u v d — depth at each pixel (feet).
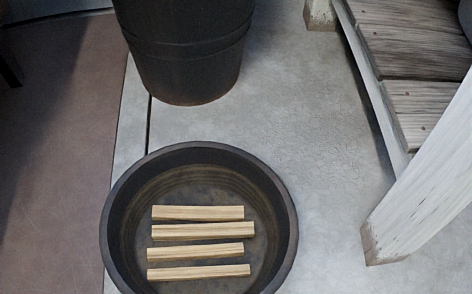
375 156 2.321
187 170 2.079
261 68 2.705
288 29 2.958
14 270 1.833
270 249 1.918
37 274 1.837
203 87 2.349
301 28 2.972
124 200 1.880
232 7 1.867
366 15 1.973
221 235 1.946
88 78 2.613
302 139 2.377
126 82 2.610
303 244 2.006
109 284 1.854
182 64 2.119
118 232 1.820
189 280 1.868
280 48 2.828
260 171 1.928
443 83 1.712
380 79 1.751
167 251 1.901
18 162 2.219
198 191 2.145
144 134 2.372
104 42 2.825
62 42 2.837
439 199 1.246
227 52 2.175
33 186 2.131
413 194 1.431
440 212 1.361
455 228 2.046
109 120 2.410
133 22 1.903
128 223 1.925
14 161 2.222
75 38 2.859
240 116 2.464
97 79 2.607
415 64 1.770
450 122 1.147
